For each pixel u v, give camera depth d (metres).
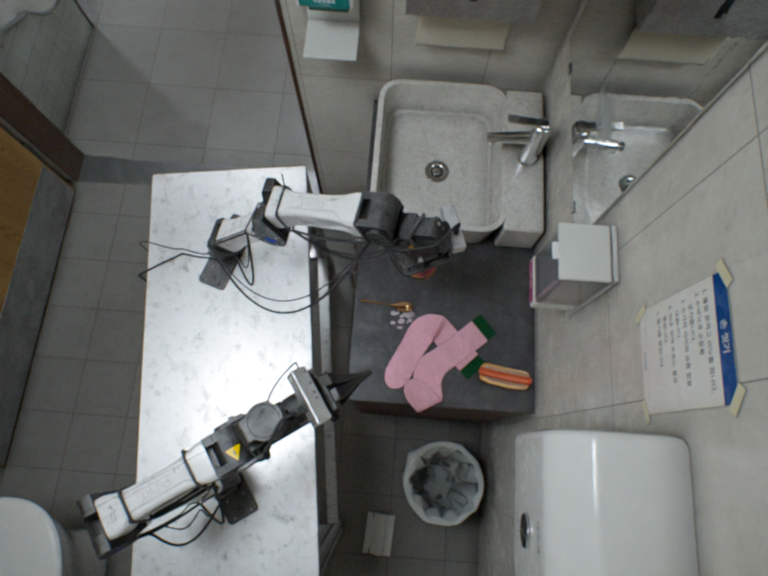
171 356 1.329
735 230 0.599
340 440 2.018
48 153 2.094
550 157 1.362
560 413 1.141
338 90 1.579
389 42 1.376
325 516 1.945
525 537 0.740
